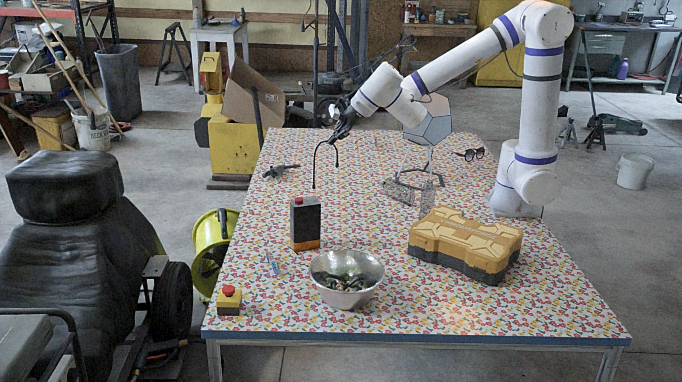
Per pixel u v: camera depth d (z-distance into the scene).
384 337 1.578
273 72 8.054
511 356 2.589
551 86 1.881
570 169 4.824
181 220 3.739
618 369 2.532
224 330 1.563
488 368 2.510
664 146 5.471
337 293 1.600
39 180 2.019
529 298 1.749
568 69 7.597
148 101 6.426
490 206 2.338
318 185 2.514
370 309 1.670
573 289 1.803
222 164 4.263
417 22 7.157
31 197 2.034
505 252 1.798
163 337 2.334
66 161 2.139
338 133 1.957
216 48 8.038
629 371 2.523
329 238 2.065
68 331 1.744
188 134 5.387
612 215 4.007
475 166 2.791
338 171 2.676
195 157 4.825
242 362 2.498
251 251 1.962
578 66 7.726
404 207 2.329
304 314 1.639
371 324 1.605
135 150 4.939
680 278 3.258
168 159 4.762
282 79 7.661
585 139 5.494
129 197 4.045
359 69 7.222
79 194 2.045
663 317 2.904
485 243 1.850
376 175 2.643
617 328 1.624
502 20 1.948
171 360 2.155
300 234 1.941
